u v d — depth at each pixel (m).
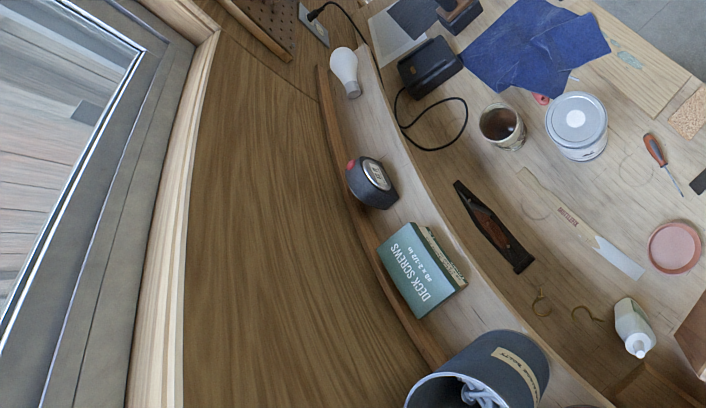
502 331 0.190
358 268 0.185
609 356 0.267
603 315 0.321
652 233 0.408
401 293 0.181
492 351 0.145
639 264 0.385
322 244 0.167
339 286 0.143
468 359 0.124
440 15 0.704
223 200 0.095
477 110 0.592
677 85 0.613
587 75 0.655
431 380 0.102
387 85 0.620
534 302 0.330
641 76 0.631
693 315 0.298
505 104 0.502
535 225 0.434
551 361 0.173
